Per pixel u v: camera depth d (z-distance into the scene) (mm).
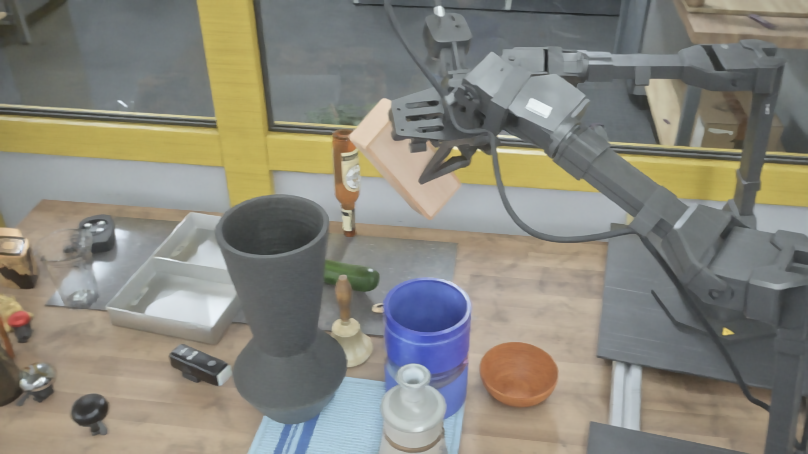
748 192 1153
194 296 1368
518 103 747
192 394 1187
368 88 3979
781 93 3253
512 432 1127
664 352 1197
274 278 949
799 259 690
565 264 1457
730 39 2292
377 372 1226
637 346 1208
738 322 1241
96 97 3890
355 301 1364
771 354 1194
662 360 1183
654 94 3459
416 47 4438
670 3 3461
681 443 1052
